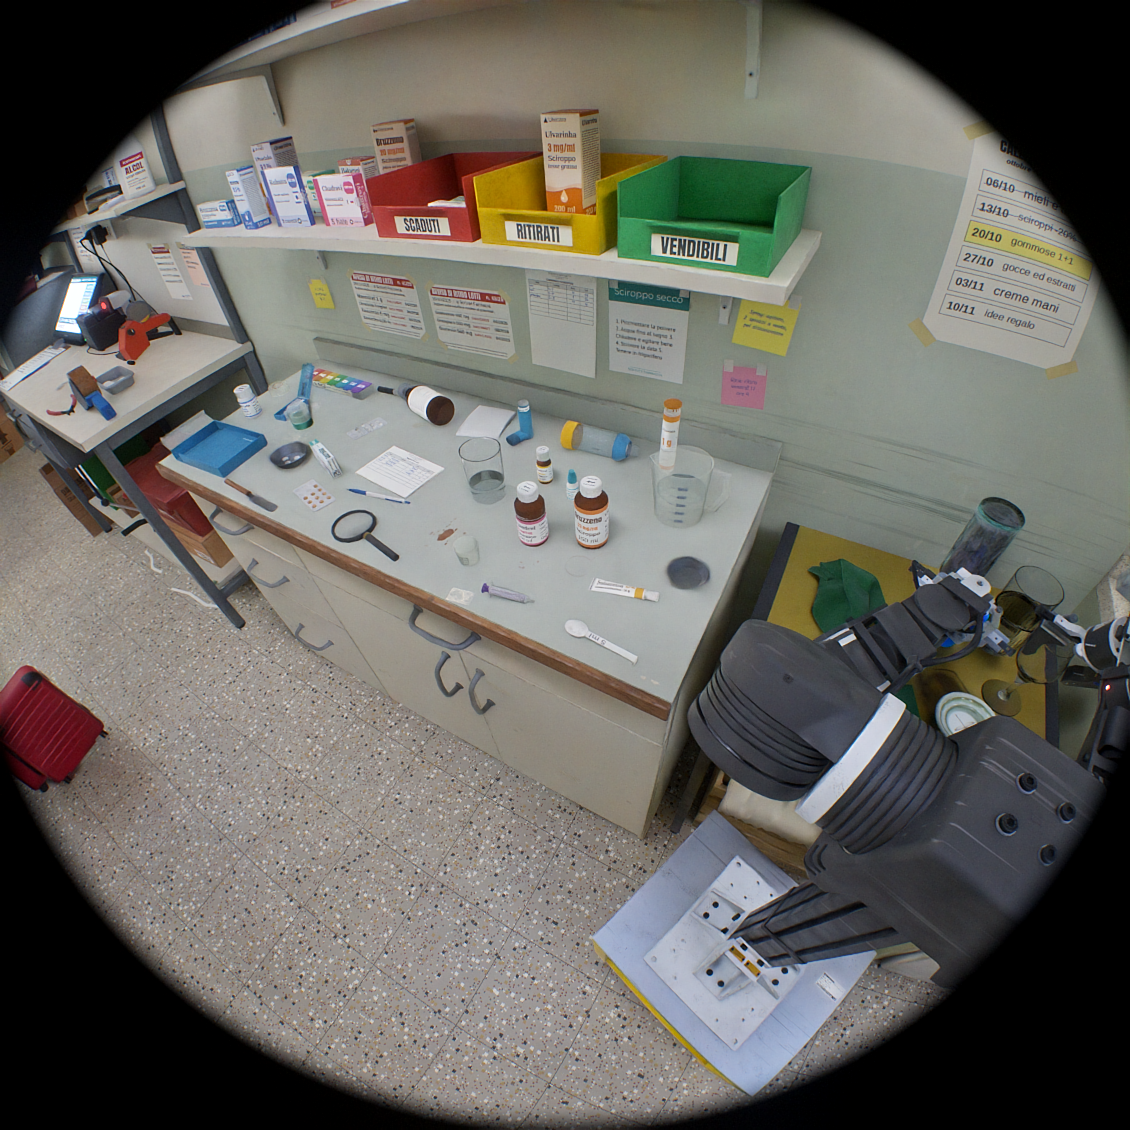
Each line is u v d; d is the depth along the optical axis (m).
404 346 1.246
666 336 0.898
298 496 0.990
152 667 1.780
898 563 0.914
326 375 1.287
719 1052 0.675
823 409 0.845
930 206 0.582
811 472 0.936
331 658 1.599
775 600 0.876
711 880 0.860
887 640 0.524
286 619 1.560
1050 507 0.741
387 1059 0.991
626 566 0.818
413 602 0.831
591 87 0.678
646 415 1.009
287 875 1.293
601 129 0.715
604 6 0.590
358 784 1.469
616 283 0.875
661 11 0.567
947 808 0.248
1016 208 0.523
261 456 1.098
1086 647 0.519
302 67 0.840
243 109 0.967
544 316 0.993
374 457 1.064
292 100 0.904
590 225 0.594
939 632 0.526
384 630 1.113
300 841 1.357
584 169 0.682
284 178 0.814
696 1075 0.947
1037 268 0.555
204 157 1.118
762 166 0.628
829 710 0.305
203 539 1.750
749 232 0.518
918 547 0.920
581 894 1.245
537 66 0.688
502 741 1.244
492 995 1.095
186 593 2.026
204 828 1.378
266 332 1.497
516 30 0.660
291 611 1.451
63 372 1.601
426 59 0.746
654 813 1.327
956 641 0.532
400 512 0.939
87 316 1.584
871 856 0.278
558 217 0.599
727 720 0.340
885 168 0.580
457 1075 0.970
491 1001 1.086
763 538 1.097
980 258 0.588
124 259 1.609
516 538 0.875
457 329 1.125
